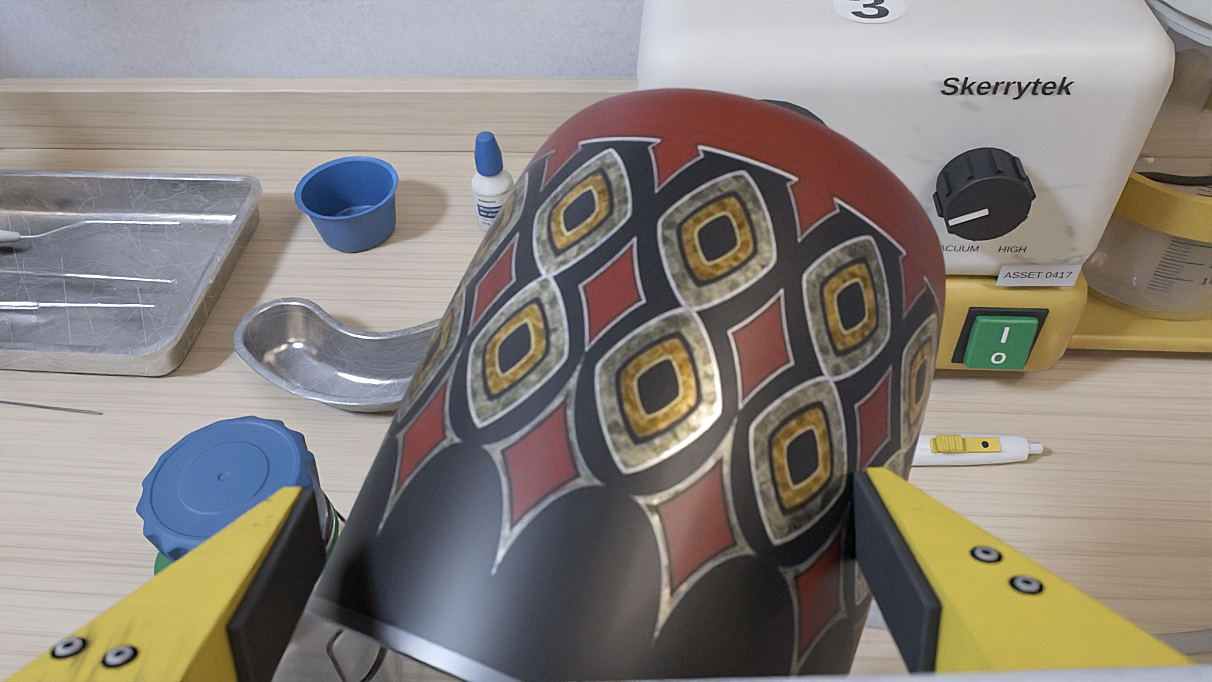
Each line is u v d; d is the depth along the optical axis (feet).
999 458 1.431
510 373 0.448
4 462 1.572
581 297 0.454
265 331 1.689
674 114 0.503
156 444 1.580
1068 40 1.130
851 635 0.461
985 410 1.532
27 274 1.910
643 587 0.395
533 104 2.023
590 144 0.517
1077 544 1.352
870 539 0.425
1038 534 1.367
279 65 2.135
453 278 1.834
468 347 0.477
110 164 2.182
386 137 2.123
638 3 1.945
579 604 0.391
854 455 0.453
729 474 0.417
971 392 1.560
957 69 1.146
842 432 0.449
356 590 0.434
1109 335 1.538
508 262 0.497
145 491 0.930
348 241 1.869
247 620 0.364
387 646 0.403
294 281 1.854
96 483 1.530
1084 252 1.333
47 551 1.443
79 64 2.184
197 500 0.919
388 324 1.753
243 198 1.968
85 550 1.440
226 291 1.845
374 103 2.059
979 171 1.182
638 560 0.399
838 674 0.454
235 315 1.794
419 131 2.102
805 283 0.456
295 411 1.615
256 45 2.103
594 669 0.383
